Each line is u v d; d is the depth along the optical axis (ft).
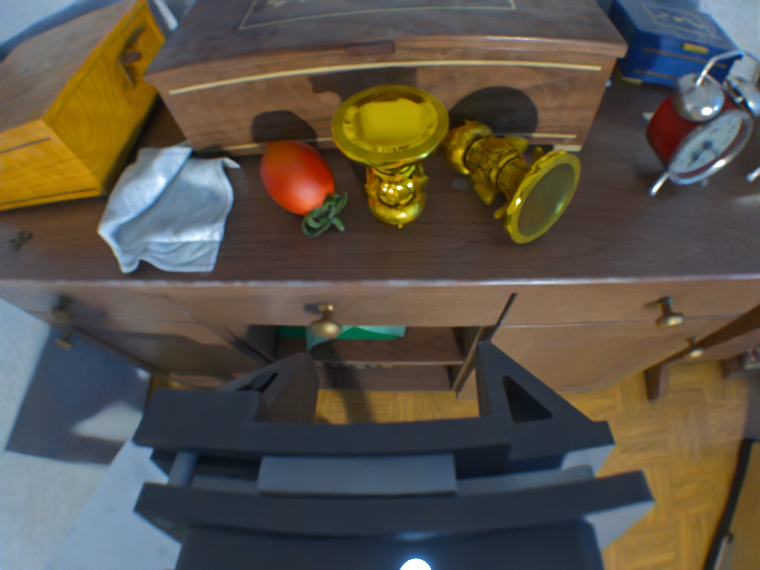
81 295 1.444
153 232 1.131
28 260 1.240
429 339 2.368
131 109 1.374
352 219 1.133
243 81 1.008
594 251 0.996
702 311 1.297
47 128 0.963
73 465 2.357
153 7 1.638
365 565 0.189
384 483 0.227
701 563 2.217
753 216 0.977
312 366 0.445
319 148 1.246
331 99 1.066
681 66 1.184
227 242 1.147
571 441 0.296
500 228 1.064
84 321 1.801
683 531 2.407
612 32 0.822
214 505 0.216
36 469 2.002
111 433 2.851
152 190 1.214
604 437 0.291
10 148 1.040
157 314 1.570
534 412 0.351
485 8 0.905
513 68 0.928
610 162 1.137
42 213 1.356
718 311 1.296
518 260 1.011
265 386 0.380
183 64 0.937
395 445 0.241
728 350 2.543
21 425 1.954
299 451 0.245
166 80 0.974
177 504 0.216
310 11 0.984
